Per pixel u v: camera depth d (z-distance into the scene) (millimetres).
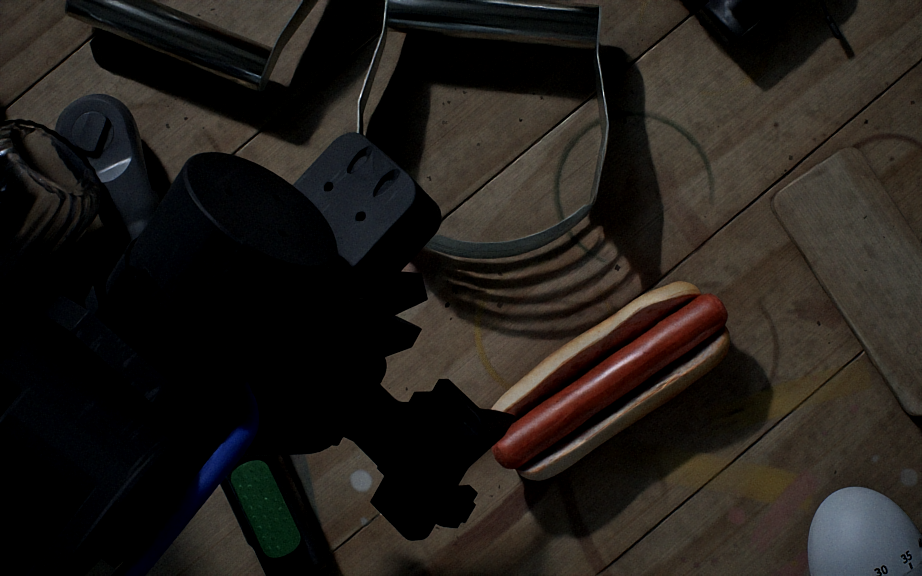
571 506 1018
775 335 1025
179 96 1031
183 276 716
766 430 1022
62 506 676
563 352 996
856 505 971
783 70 1034
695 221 1028
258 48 1000
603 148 985
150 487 693
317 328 779
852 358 1024
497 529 1017
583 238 1027
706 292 1026
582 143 1031
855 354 1024
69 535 671
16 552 669
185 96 1031
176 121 1030
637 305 994
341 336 823
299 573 980
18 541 669
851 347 1025
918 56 1035
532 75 1033
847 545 964
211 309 718
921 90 1033
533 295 1025
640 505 1019
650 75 1033
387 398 823
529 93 1032
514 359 1023
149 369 715
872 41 1035
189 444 727
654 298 992
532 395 993
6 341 1023
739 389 1023
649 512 1018
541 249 1027
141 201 991
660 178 1030
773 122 1032
